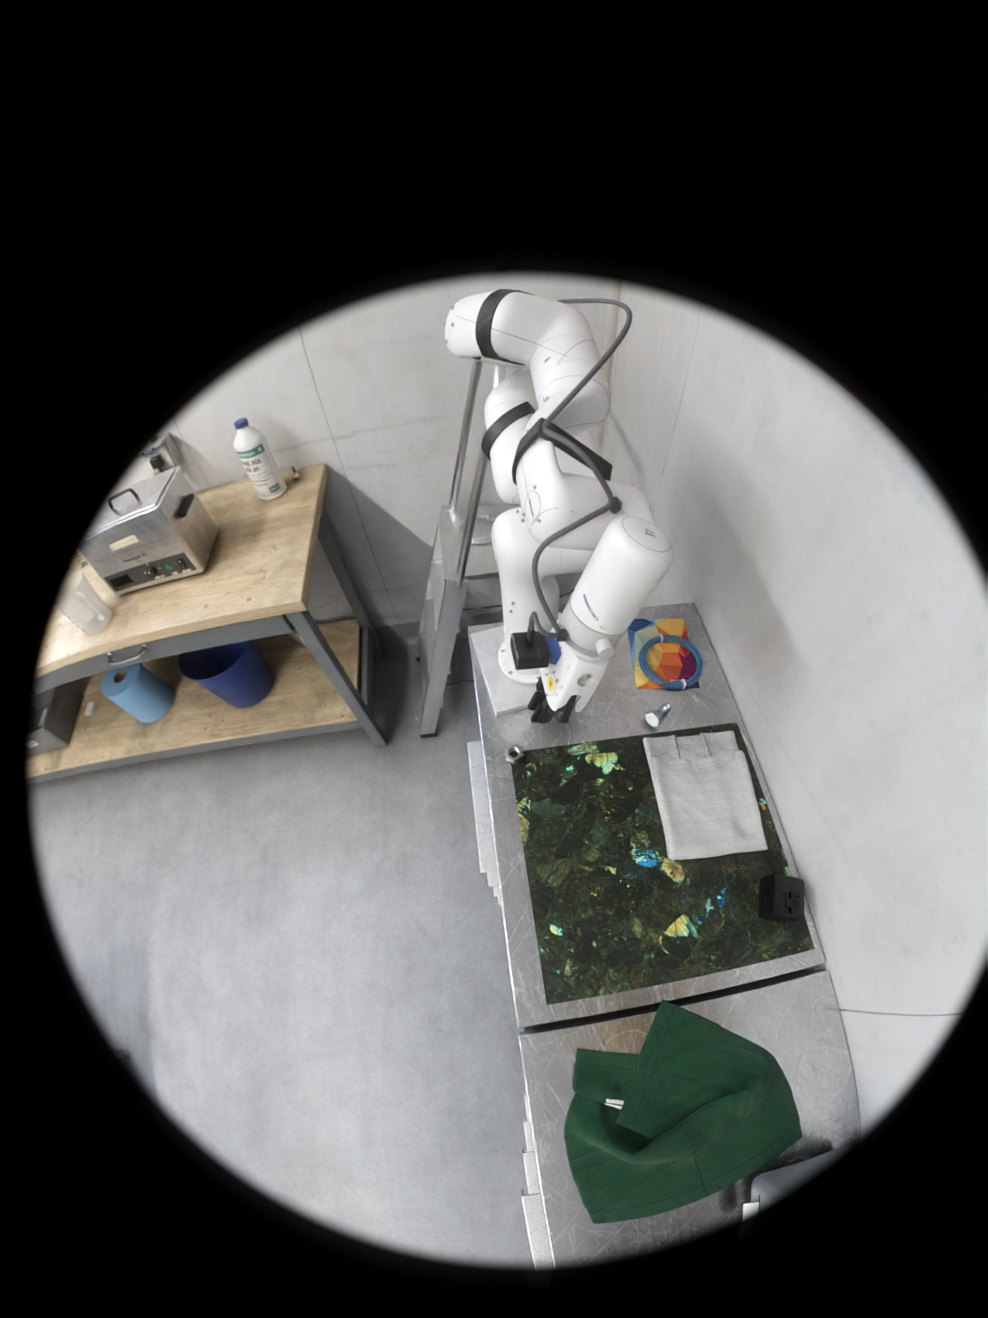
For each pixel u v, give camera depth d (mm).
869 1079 533
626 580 415
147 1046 1356
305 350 938
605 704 826
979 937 366
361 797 1761
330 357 976
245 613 1009
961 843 395
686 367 750
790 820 708
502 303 391
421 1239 1140
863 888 553
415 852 1670
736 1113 543
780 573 637
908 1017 469
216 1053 1368
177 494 922
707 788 744
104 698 1686
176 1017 1410
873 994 538
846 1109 545
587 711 820
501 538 567
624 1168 530
